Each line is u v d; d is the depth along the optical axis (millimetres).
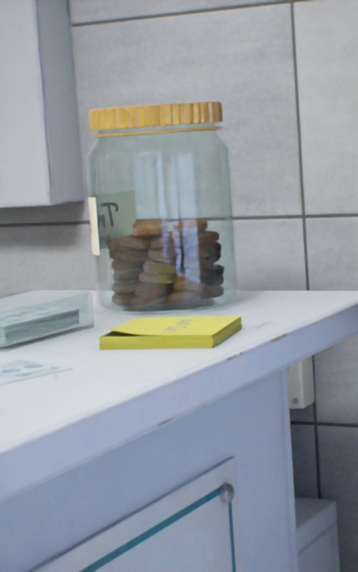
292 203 1239
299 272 1246
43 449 623
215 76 1258
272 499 1055
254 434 1025
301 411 1266
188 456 930
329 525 1240
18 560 750
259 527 1033
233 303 1020
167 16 1273
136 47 1294
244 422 1009
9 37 1284
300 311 954
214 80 1259
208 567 948
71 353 838
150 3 1280
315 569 1210
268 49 1229
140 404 703
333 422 1252
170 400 732
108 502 835
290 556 1088
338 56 1198
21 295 1160
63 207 1360
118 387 717
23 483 609
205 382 769
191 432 934
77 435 649
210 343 822
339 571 1262
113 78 1311
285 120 1231
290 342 877
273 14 1221
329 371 1246
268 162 1245
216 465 965
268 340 847
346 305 971
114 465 842
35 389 727
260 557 1035
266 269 1262
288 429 1082
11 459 601
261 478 1036
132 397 696
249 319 932
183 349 825
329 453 1258
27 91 1283
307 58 1212
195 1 1257
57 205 1363
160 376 741
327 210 1224
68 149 1318
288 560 1082
